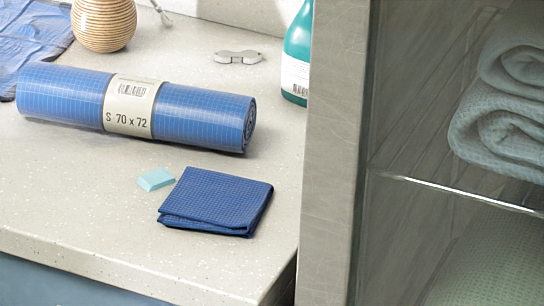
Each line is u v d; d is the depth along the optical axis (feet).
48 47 7.162
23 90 6.466
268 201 6.114
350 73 5.095
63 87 6.439
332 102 5.169
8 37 7.231
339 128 5.200
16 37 7.233
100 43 7.061
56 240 5.819
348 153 5.226
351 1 4.983
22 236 5.861
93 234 5.866
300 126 6.659
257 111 6.754
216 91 6.424
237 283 5.639
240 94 6.442
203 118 6.318
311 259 5.471
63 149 6.394
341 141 5.218
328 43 5.081
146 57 7.141
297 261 5.503
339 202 5.323
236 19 7.429
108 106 6.390
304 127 6.653
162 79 6.964
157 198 6.106
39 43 7.194
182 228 5.932
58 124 6.569
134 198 6.098
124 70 7.020
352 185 5.275
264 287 5.626
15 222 5.909
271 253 5.816
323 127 5.223
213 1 7.439
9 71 6.943
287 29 7.339
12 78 6.885
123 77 6.470
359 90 5.109
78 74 6.480
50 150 6.381
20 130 6.510
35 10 7.485
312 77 5.159
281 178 6.283
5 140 6.433
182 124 6.337
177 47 7.245
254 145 6.500
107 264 5.750
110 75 6.487
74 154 6.364
